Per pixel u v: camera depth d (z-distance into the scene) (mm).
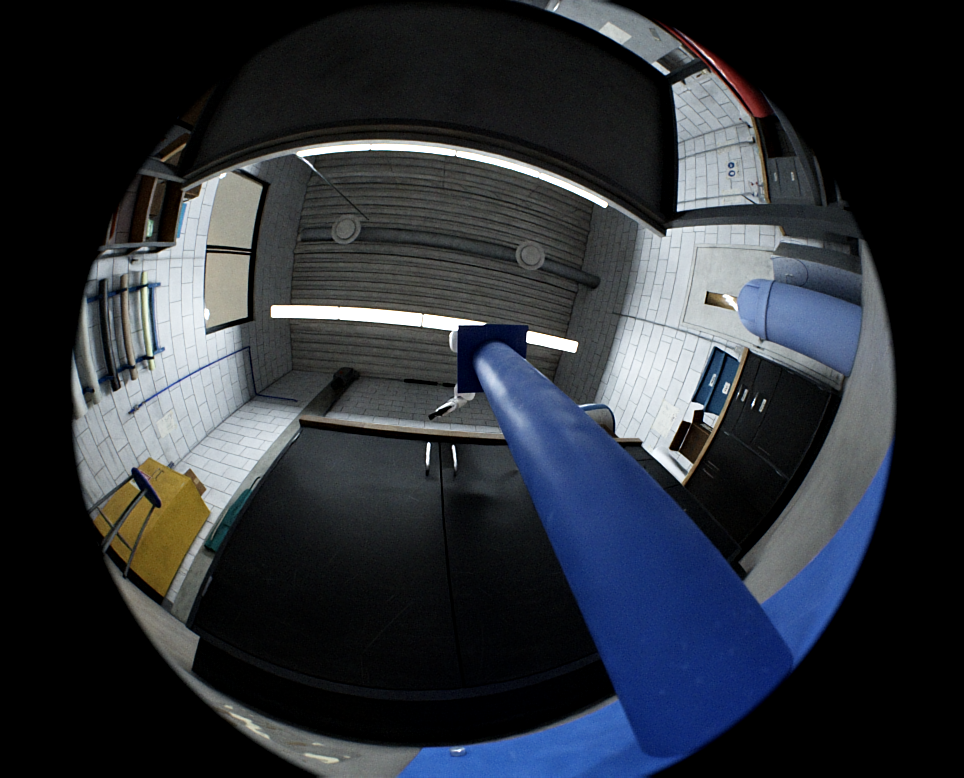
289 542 348
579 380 4572
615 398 3524
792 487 608
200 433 1682
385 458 701
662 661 55
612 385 3619
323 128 300
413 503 567
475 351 700
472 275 4317
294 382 3821
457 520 548
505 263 4325
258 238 2181
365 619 271
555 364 5437
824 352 397
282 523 379
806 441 552
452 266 4169
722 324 1711
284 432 2515
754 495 884
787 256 576
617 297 3516
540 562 463
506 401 391
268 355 3312
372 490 570
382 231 3034
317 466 582
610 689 186
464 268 4225
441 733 117
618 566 125
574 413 291
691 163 1438
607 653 90
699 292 1971
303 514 427
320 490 511
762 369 943
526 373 427
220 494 1315
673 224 570
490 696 198
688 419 2171
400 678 188
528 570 440
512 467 790
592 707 143
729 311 1598
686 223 515
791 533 209
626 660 73
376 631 256
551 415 295
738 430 1129
